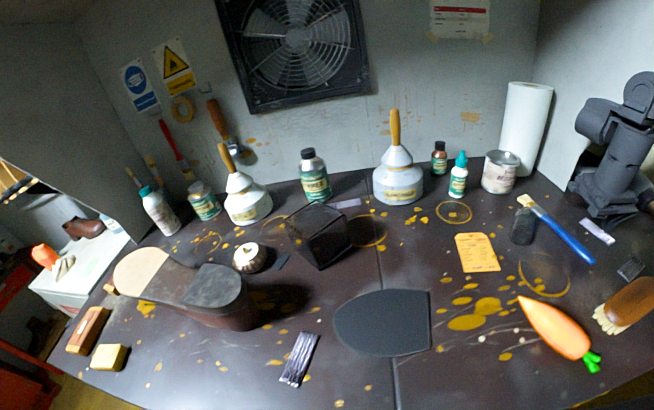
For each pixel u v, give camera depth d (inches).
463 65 17.02
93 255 22.07
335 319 11.83
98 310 13.32
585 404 22.05
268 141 22.65
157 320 13.30
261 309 13.25
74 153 14.44
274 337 11.66
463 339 9.71
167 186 23.79
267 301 13.66
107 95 17.48
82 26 12.23
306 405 8.64
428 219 16.91
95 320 12.58
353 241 16.56
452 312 10.97
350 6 14.38
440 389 8.19
